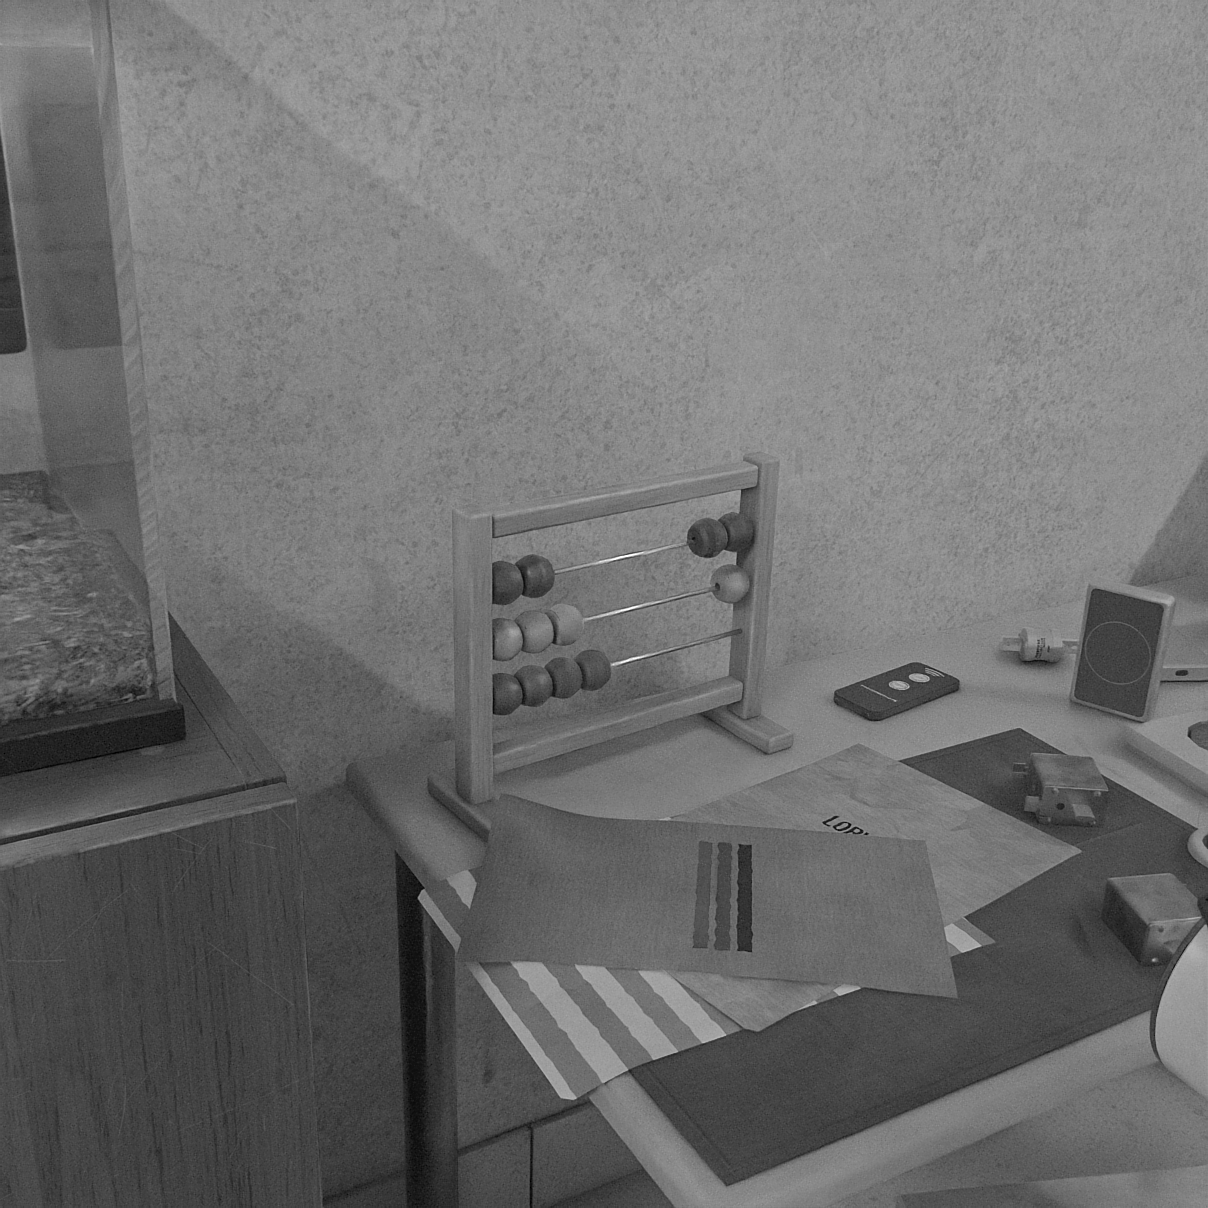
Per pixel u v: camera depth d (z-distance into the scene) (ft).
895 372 3.976
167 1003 2.008
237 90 2.871
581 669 3.271
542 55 3.158
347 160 3.028
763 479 3.376
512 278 3.309
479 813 3.161
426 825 3.197
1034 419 4.309
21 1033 1.913
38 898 1.858
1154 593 3.674
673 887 2.964
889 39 3.586
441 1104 3.721
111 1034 1.982
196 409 3.055
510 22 3.097
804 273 3.708
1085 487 4.527
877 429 4.017
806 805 3.299
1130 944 2.809
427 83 3.054
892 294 3.875
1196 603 4.588
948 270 3.942
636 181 3.378
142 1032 2.005
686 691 3.523
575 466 3.571
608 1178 4.510
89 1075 1.987
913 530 4.223
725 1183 2.226
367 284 3.144
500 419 3.422
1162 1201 2.602
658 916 2.866
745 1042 2.536
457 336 3.292
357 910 3.717
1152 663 3.702
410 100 3.049
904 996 2.670
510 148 3.197
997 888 3.006
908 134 3.716
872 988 2.689
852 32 3.526
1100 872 3.085
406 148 3.081
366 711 3.521
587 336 3.459
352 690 3.481
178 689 2.293
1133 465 4.603
